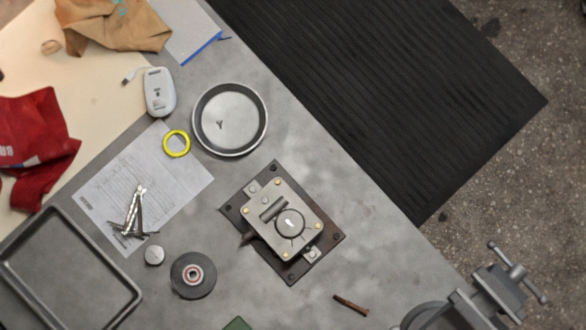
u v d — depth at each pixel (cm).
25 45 222.7
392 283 215.1
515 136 310.5
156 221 217.4
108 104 220.7
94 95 221.0
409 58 313.5
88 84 221.4
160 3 224.0
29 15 223.7
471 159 309.0
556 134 310.4
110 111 220.5
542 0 316.3
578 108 311.5
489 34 315.0
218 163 219.0
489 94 311.7
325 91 312.3
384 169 309.0
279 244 208.5
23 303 215.2
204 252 216.4
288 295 215.0
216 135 218.2
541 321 302.7
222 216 217.4
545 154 309.6
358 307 213.5
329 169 218.6
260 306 214.7
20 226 217.5
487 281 196.6
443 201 307.7
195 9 223.7
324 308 214.5
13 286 211.7
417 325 210.5
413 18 315.2
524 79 312.6
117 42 219.7
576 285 304.0
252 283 215.4
